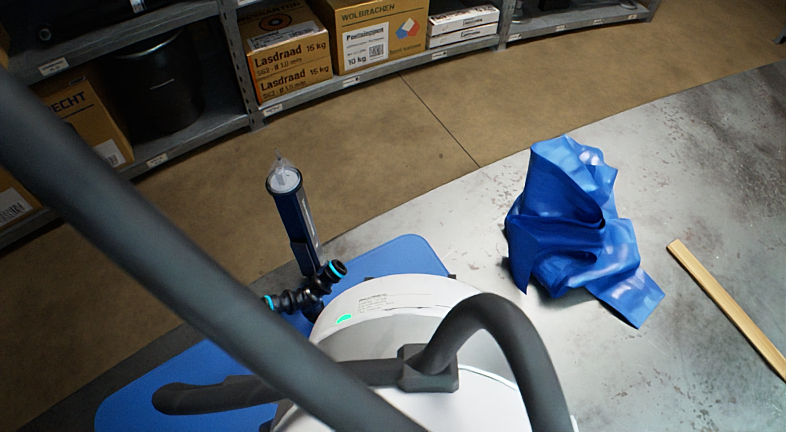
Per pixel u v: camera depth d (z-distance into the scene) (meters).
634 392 0.426
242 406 0.070
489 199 0.479
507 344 0.056
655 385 0.437
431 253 0.419
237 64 1.129
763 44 3.274
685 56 2.657
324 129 1.493
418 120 1.666
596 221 0.441
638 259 0.474
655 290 0.485
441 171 1.582
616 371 0.430
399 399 0.077
